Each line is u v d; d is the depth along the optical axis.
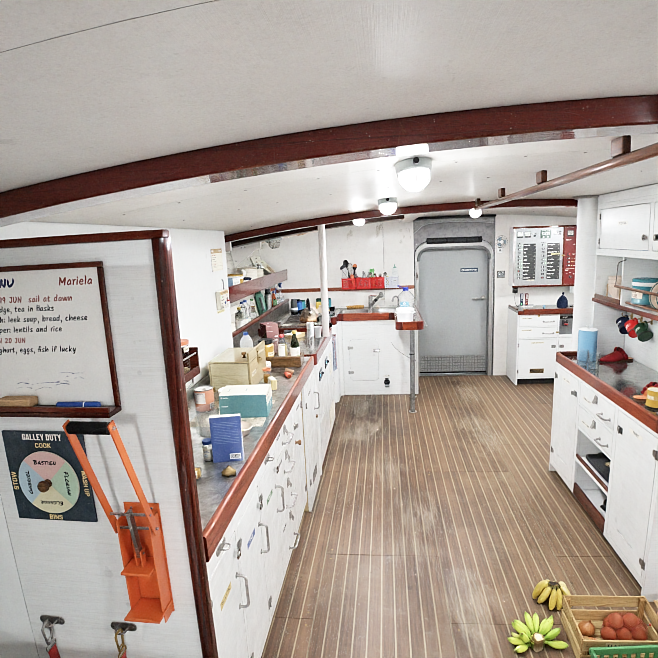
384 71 0.659
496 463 3.729
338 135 0.946
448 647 2.035
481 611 2.231
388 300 6.051
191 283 2.766
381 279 6.011
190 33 0.476
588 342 3.182
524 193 2.195
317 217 3.665
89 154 0.880
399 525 2.974
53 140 0.757
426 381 5.978
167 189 1.088
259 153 0.968
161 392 1.208
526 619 2.061
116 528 1.244
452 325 6.134
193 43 0.500
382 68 0.647
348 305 6.115
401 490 3.397
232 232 3.666
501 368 6.071
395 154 1.024
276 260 6.098
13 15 0.388
